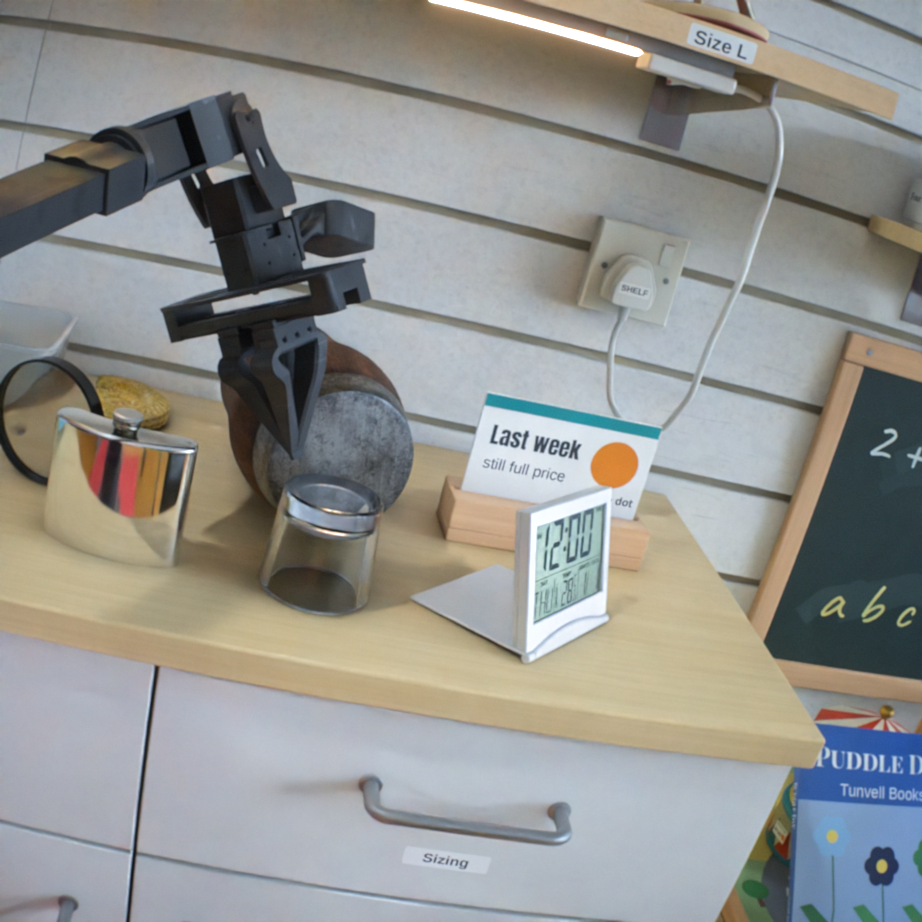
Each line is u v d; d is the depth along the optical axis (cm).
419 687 67.2
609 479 91.0
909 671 124.0
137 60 93.9
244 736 68.8
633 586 88.8
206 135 62.2
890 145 102.8
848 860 91.8
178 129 61.3
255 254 67.6
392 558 82.5
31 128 96.0
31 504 74.9
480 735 70.3
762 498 115.1
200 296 72.8
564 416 88.4
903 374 110.0
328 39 95.1
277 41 94.7
